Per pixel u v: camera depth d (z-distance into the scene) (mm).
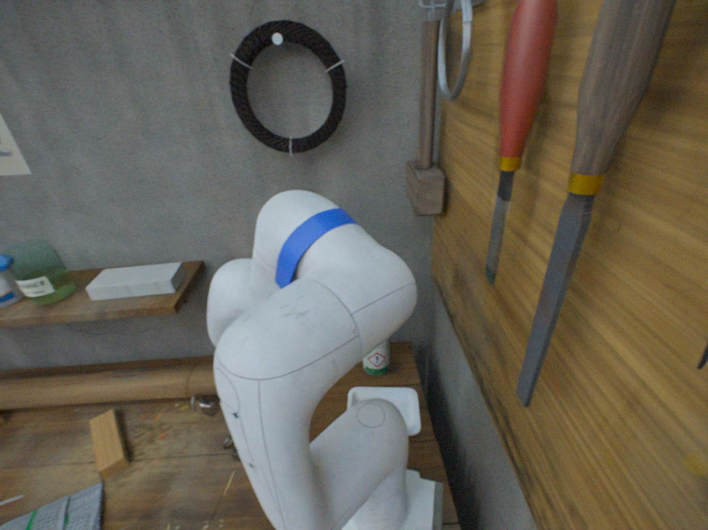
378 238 767
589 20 235
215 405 749
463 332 568
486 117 415
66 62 581
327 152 667
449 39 528
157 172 681
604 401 249
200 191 703
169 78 597
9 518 610
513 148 286
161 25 557
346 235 283
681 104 176
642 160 202
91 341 909
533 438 360
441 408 854
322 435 380
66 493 639
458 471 738
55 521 583
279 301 237
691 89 170
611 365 240
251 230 751
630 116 178
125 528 582
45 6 542
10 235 745
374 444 365
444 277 666
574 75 254
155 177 686
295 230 286
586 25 238
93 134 642
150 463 675
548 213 301
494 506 537
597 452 261
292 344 217
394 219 744
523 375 301
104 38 565
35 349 919
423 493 508
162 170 679
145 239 757
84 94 607
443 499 582
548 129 292
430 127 562
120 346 920
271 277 327
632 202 211
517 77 257
